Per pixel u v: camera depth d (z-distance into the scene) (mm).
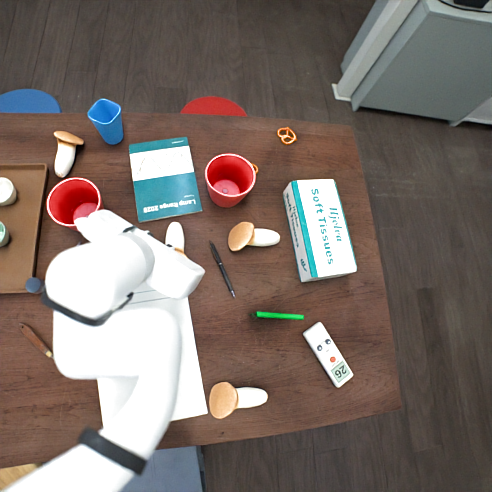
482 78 1575
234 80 1747
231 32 1876
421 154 1873
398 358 1433
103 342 268
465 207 1820
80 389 528
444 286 1610
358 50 1737
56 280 256
